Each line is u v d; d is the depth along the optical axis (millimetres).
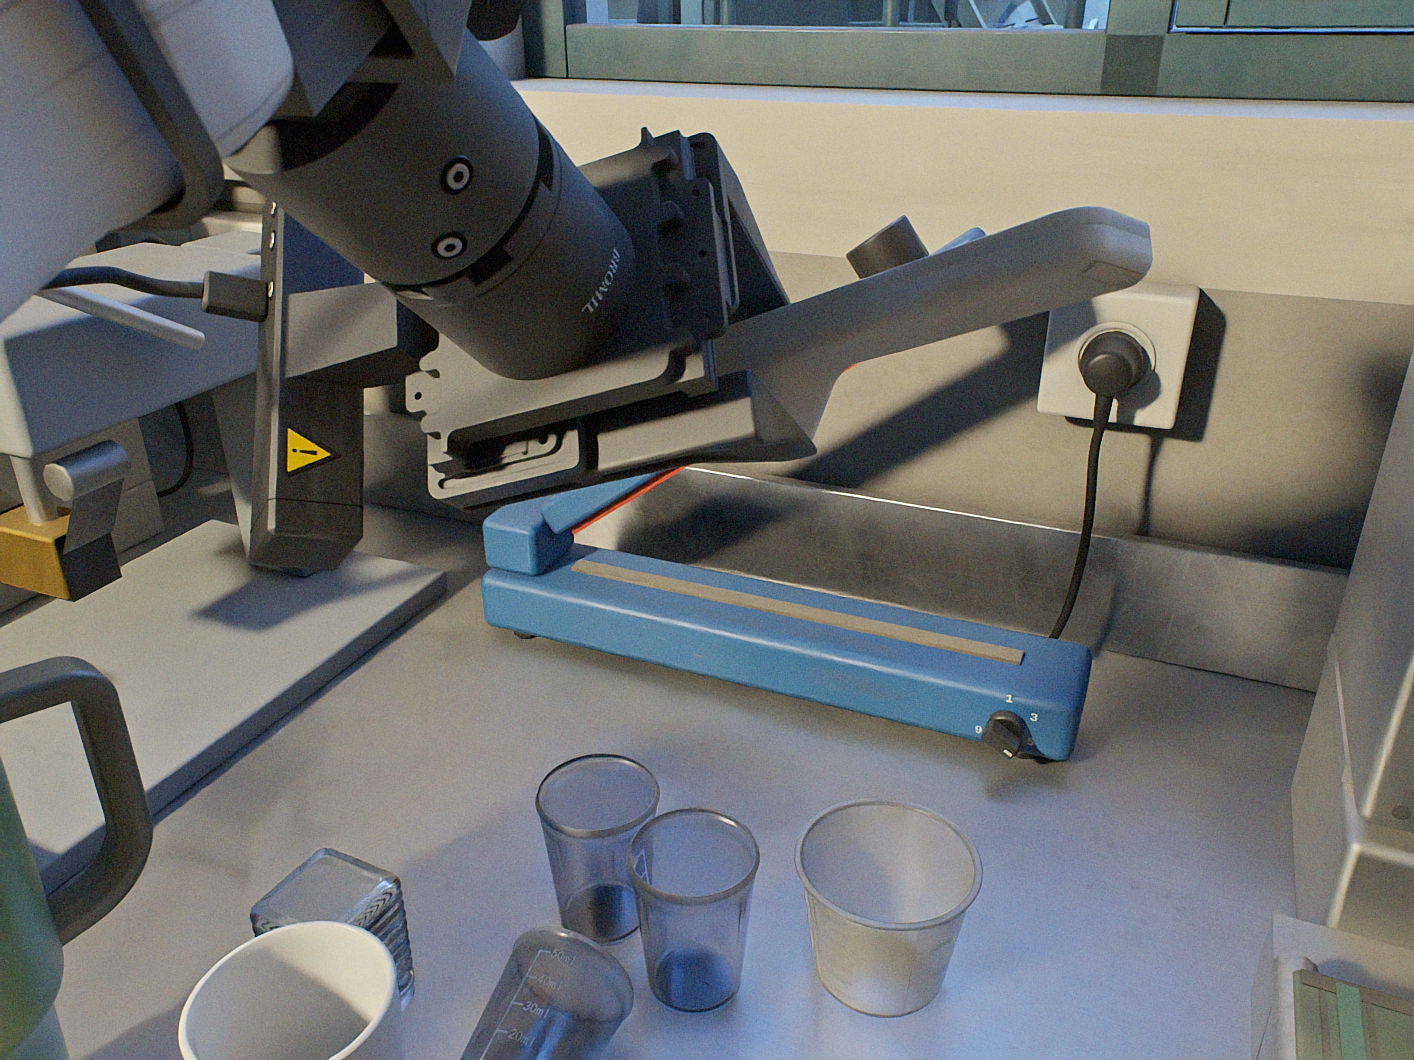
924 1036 522
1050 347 723
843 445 851
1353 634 567
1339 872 506
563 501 790
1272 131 661
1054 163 714
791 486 862
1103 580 794
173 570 888
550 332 296
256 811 663
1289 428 722
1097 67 772
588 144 834
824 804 666
